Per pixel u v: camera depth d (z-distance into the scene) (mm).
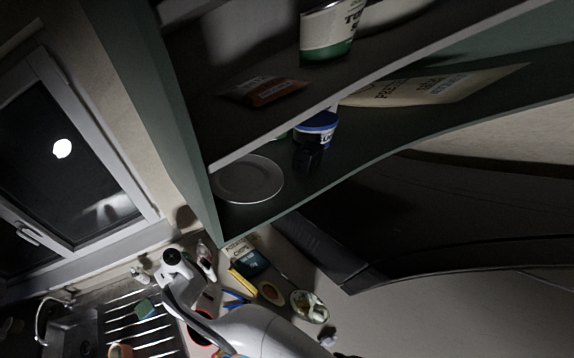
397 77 388
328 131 324
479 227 318
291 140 432
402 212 367
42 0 304
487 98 278
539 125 350
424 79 321
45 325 888
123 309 775
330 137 336
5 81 399
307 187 321
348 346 385
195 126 328
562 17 299
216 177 469
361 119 355
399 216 365
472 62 336
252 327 283
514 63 306
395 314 389
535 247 294
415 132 280
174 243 842
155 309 710
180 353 546
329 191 496
